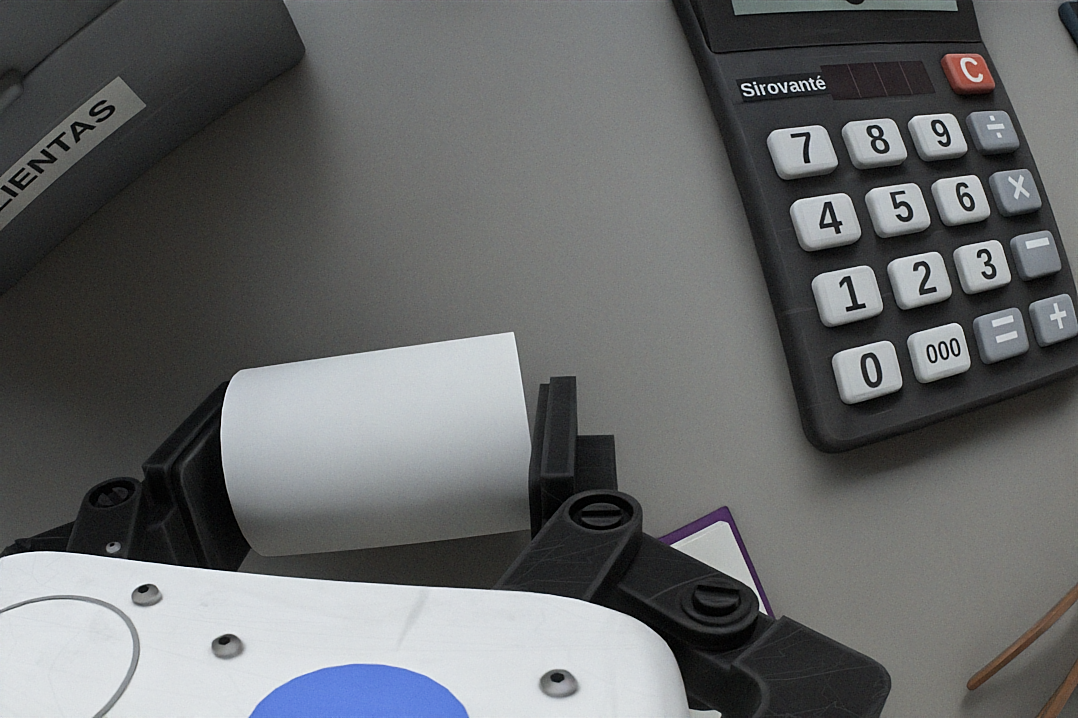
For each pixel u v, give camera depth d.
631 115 0.182
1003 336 0.161
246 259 0.173
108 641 0.065
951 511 0.167
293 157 0.178
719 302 0.174
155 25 0.132
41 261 0.172
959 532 0.167
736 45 0.174
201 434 0.128
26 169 0.138
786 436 0.170
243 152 0.178
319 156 0.178
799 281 0.165
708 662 0.086
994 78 0.177
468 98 0.181
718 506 0.167
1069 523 0.167
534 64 0.183
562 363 0.171
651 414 0.170
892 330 0.164
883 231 0.165
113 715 0.054
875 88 0.174
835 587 0.164
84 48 0.122
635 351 0.172
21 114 0.123
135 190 0.176
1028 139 0.186
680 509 0.166
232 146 0.178
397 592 0.079
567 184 0.178
